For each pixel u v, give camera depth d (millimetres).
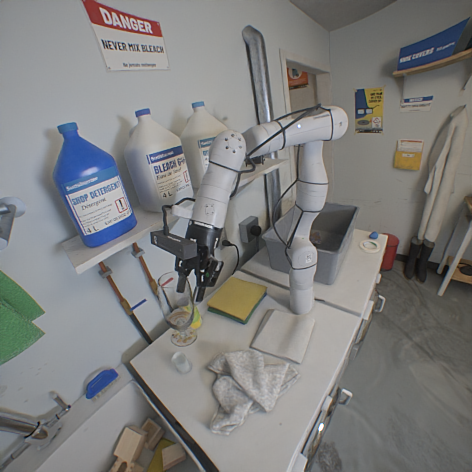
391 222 2202
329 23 1520
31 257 530
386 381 1270
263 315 879
